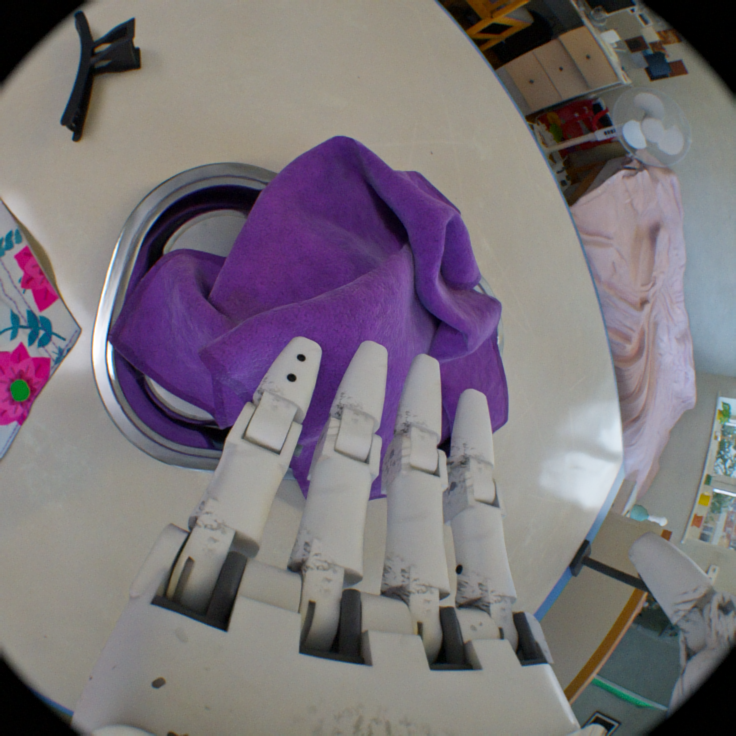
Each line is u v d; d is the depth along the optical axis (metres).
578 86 1.075
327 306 0.115
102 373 0.115
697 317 1.714
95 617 0.121
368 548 0.216
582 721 1.495
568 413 0.343
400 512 0.070
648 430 1.485
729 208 1.014
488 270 0.247
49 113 0.083
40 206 0.097
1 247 0.081
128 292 0.121
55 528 0.113
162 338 0.136
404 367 0.149
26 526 0.102
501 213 0.252
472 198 0.233
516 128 0.262
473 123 0.230
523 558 0.340
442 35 0.206
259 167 0.139
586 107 1.261
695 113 0.805
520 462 0.298
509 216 0.258
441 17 0.204
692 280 1.595
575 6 0.659
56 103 0.083
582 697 1.762
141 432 0.126
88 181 0.109
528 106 1.415
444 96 0.212
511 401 0.278
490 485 0.087
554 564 0.404
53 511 0.113
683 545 1.217
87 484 0.125
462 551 0.071
